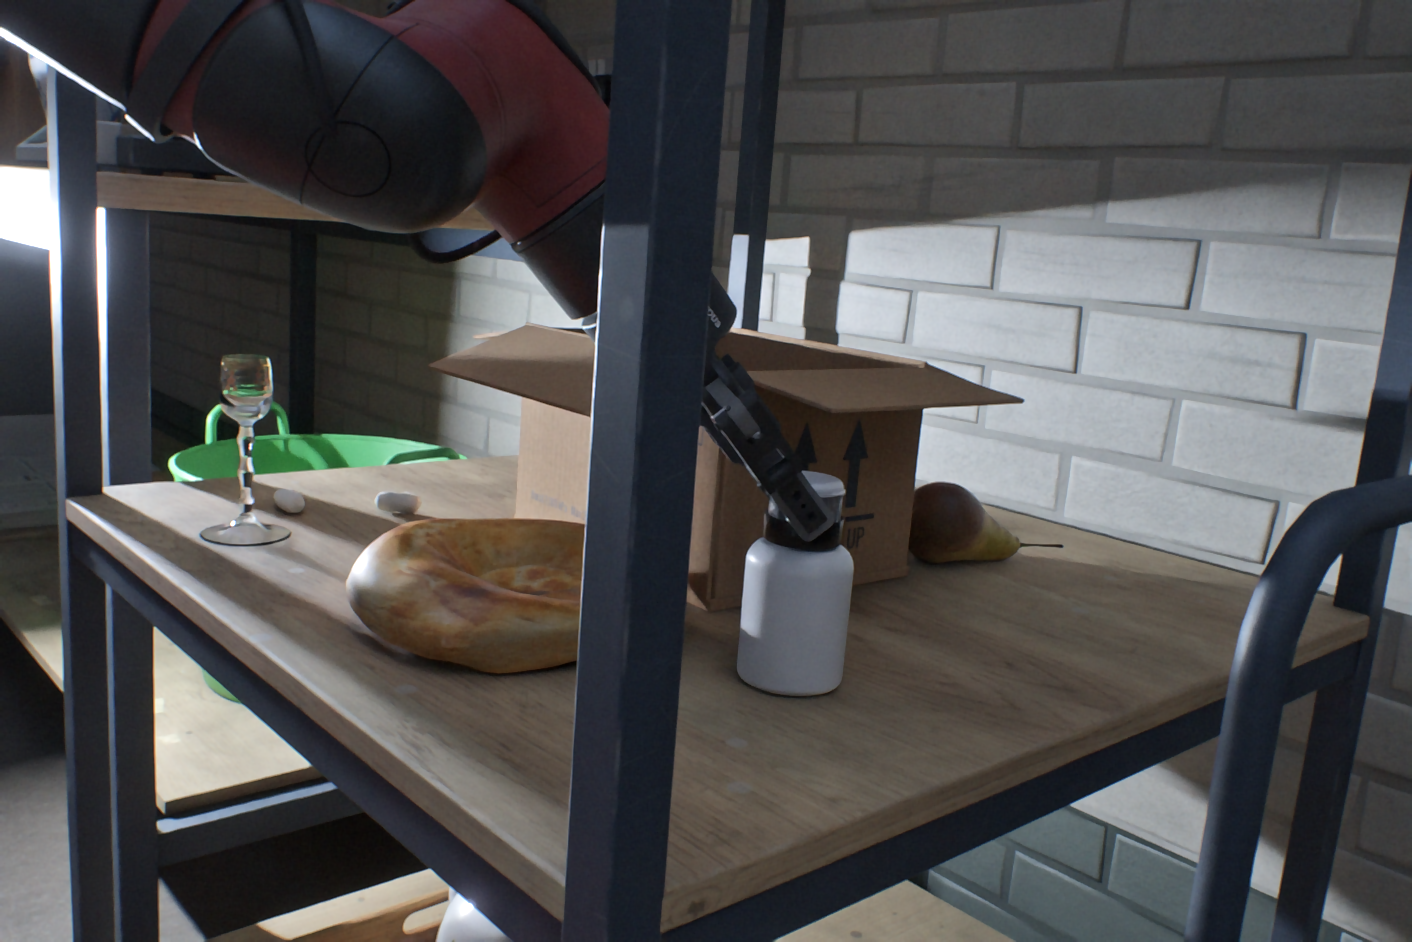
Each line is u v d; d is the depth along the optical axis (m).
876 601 0.915
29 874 1.554
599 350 0.453
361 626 0.776
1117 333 1.220
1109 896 1.278
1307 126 1.070
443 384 2.225
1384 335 0.955
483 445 2.136
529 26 0.592
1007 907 1.377
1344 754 1.006
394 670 0.708
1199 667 0.823
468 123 0.505
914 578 0.985
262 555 0.909
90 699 1.074
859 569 0.950
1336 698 1.003
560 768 0.600
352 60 0.476
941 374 0.935
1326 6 1.048
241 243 2.890
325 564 0.899
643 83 0.423
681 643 0.475
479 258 2.101
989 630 0.867
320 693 0.668
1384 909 1.069
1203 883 0.489
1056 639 0.859
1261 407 1.121
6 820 1.678
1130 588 1.006
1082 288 1.245
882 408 0.789
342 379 2.535
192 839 1.321
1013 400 0.876
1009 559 1.069
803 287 1.536
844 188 1.476
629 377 0.441
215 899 1.534
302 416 2.531
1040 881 1.338
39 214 1.340
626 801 0.472
